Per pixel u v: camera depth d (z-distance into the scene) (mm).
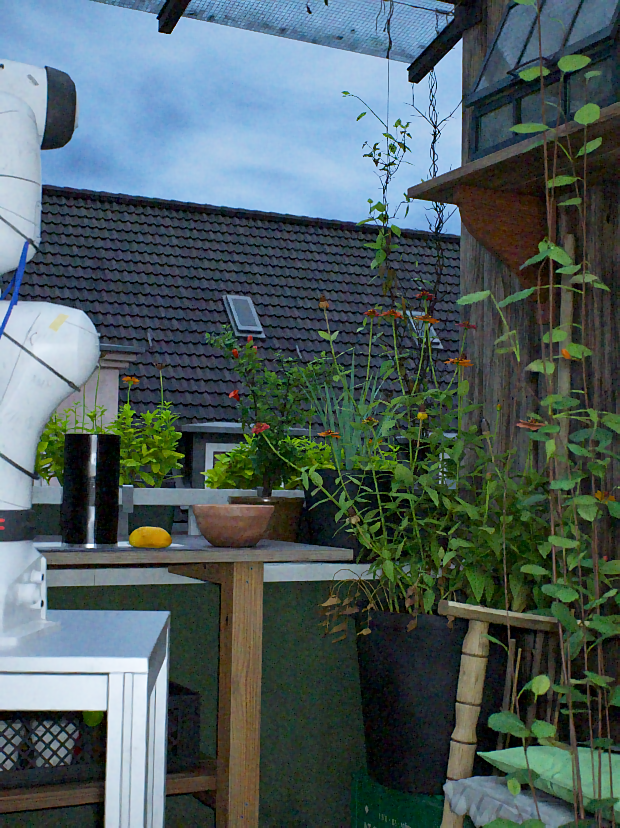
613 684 2526
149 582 2468
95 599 2440
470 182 2642
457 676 2413
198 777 2153
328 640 2679
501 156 2462
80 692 1182
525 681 2798
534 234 2746
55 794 2033
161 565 2503
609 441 1508
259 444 2727
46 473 2748
